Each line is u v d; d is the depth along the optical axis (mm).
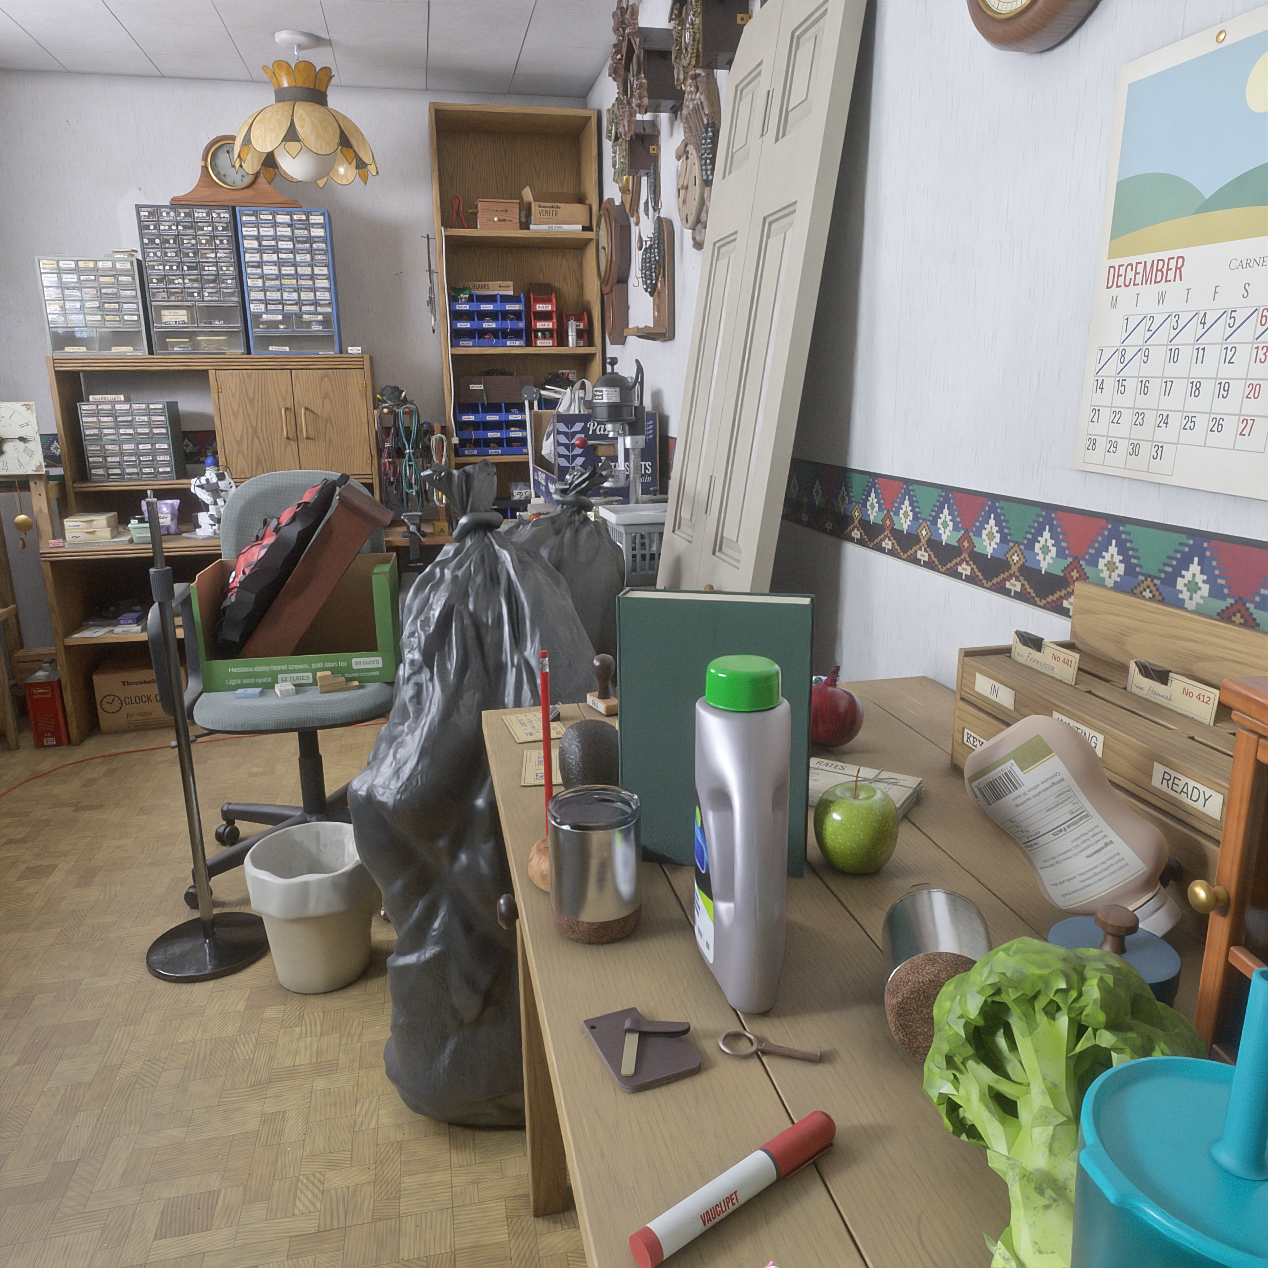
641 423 2512
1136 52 957
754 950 638
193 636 2427
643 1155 542
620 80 2541
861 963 720
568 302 3892
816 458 1796
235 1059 1752
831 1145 543
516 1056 1520
